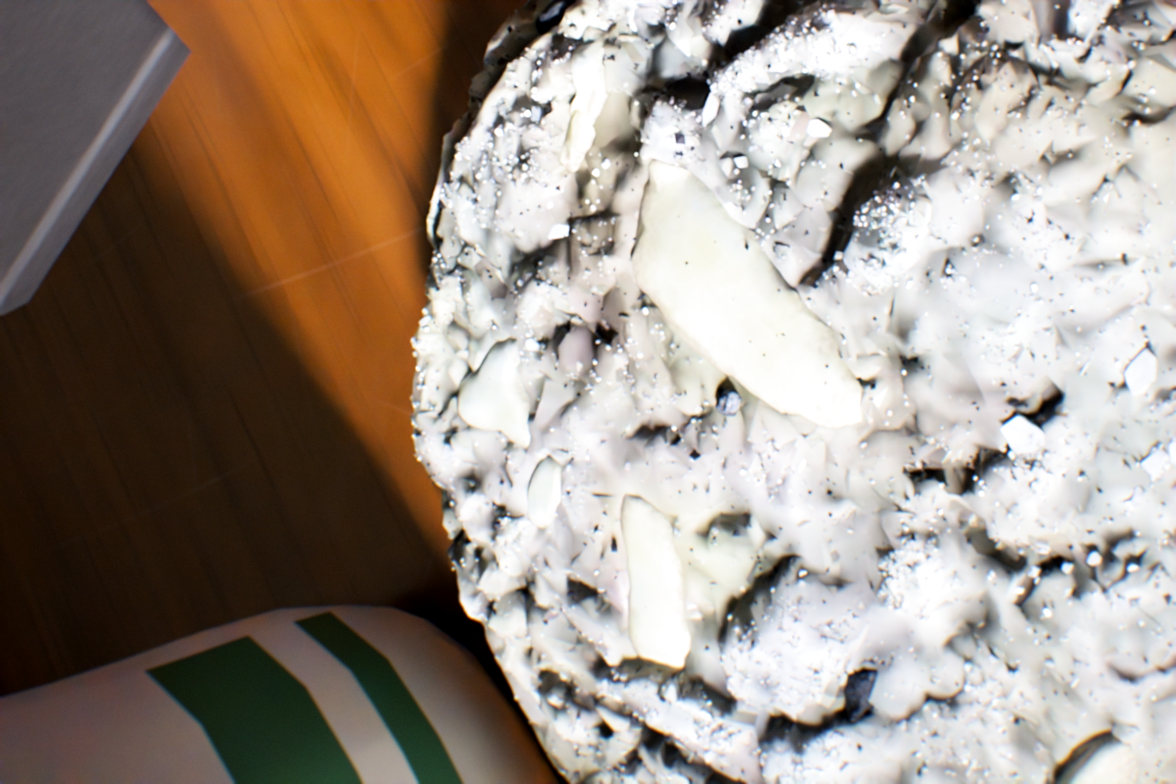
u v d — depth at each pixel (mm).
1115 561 154
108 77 72
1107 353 154
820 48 164
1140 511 153
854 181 165
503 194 182
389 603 212
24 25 65
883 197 160
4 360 244
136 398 232
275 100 219
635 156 176
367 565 214
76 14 67
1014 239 155
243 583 223
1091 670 157
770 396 166
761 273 167
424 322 191
